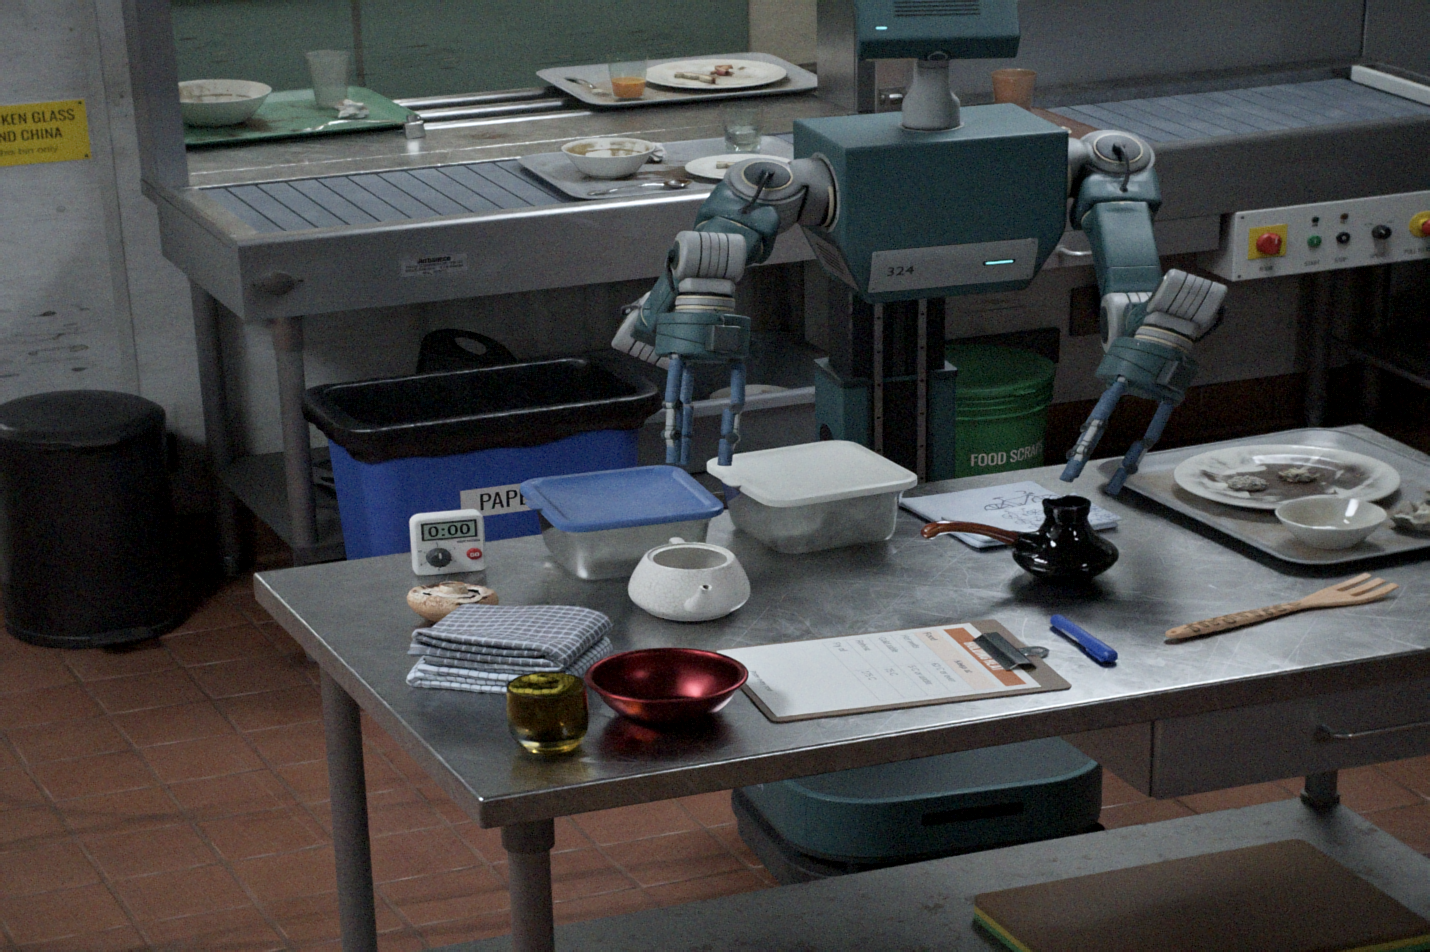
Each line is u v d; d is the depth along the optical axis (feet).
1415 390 23.803
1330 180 20.615
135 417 19.519
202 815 17.620
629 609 13.284
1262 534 13.980
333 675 12.949
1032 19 21.490
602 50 27.190
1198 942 14.309
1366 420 23.483
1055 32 21.586
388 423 18.915
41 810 17.732
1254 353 23.238
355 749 13.911
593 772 11.810
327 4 26.238
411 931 16.348
